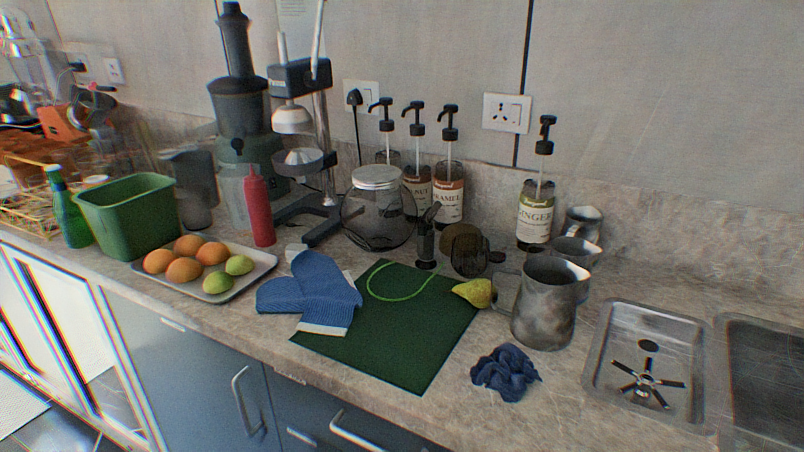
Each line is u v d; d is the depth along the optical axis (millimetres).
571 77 952
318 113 1128
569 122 993
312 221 1229
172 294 948
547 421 660
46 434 1791
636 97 910
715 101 849
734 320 848
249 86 1167
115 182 1102
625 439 632
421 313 876
